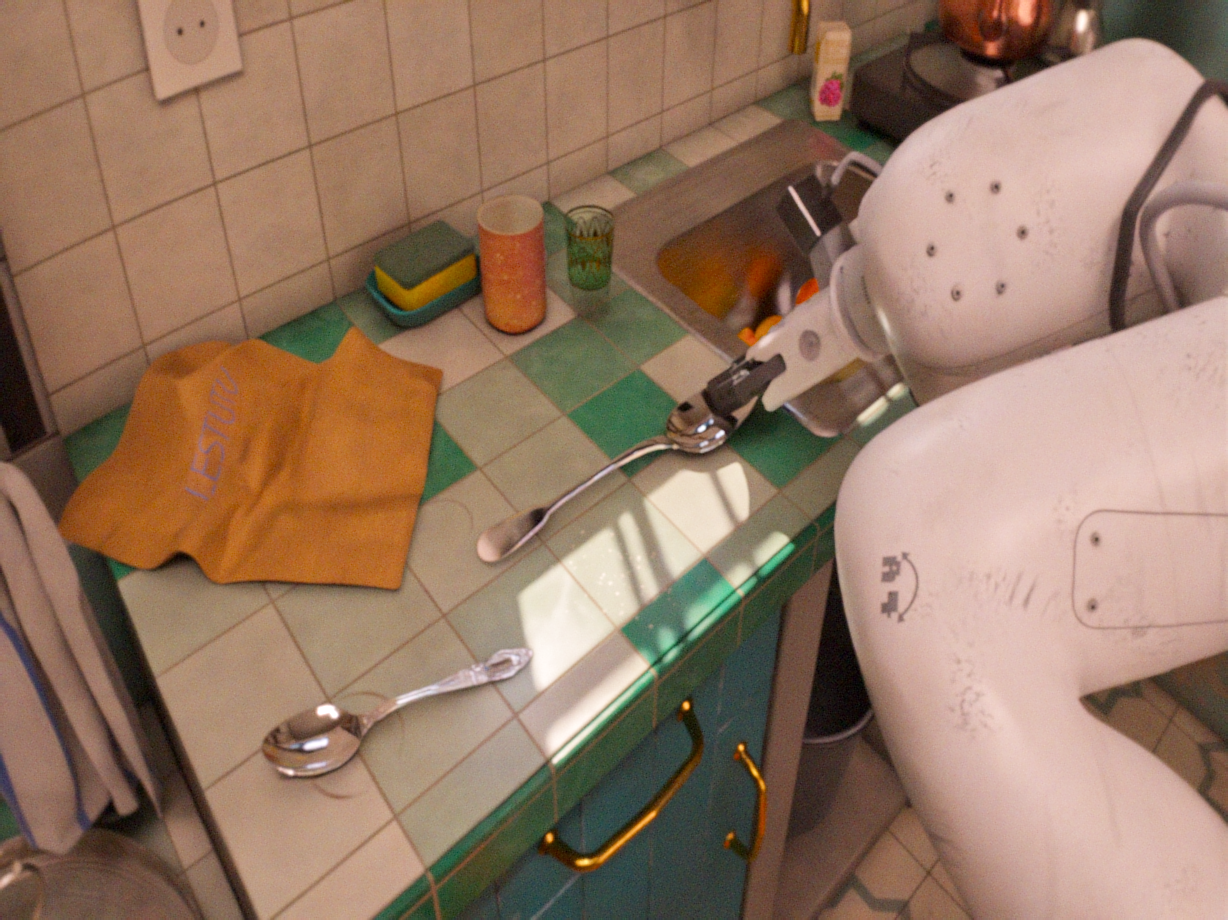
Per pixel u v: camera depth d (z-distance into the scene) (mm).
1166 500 245
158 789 760
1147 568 247
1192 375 251
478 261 1004
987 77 1248
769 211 1202
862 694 1493
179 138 800
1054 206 320
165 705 675
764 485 816
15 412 613
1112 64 324
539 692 664
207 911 858
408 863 576
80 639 646
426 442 826
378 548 732
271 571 714
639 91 1182
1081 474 253
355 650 683
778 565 758
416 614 707
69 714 678
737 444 852
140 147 778
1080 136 318
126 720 694
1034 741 235
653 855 892
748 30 1286
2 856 849
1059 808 230
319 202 925
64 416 815
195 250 851
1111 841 228
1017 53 1186
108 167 763
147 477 786
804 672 975
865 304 703
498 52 1008
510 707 655
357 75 901
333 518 749
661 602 723
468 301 991
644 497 801
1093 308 332
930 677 246
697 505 796
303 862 573
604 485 809
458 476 810
